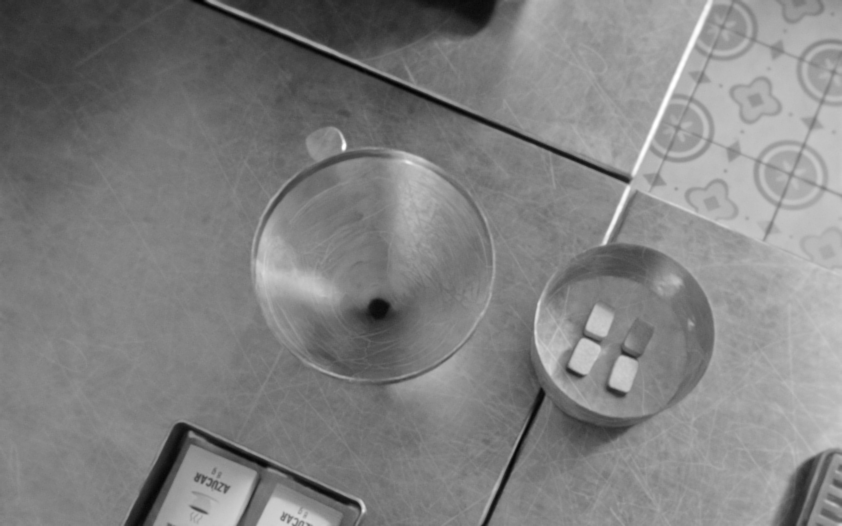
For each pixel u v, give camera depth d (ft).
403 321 2.210
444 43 2.645
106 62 2.640
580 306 2.506
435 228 2.123
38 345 2.505
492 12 2.660
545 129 2.601
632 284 2.516
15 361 2.498
